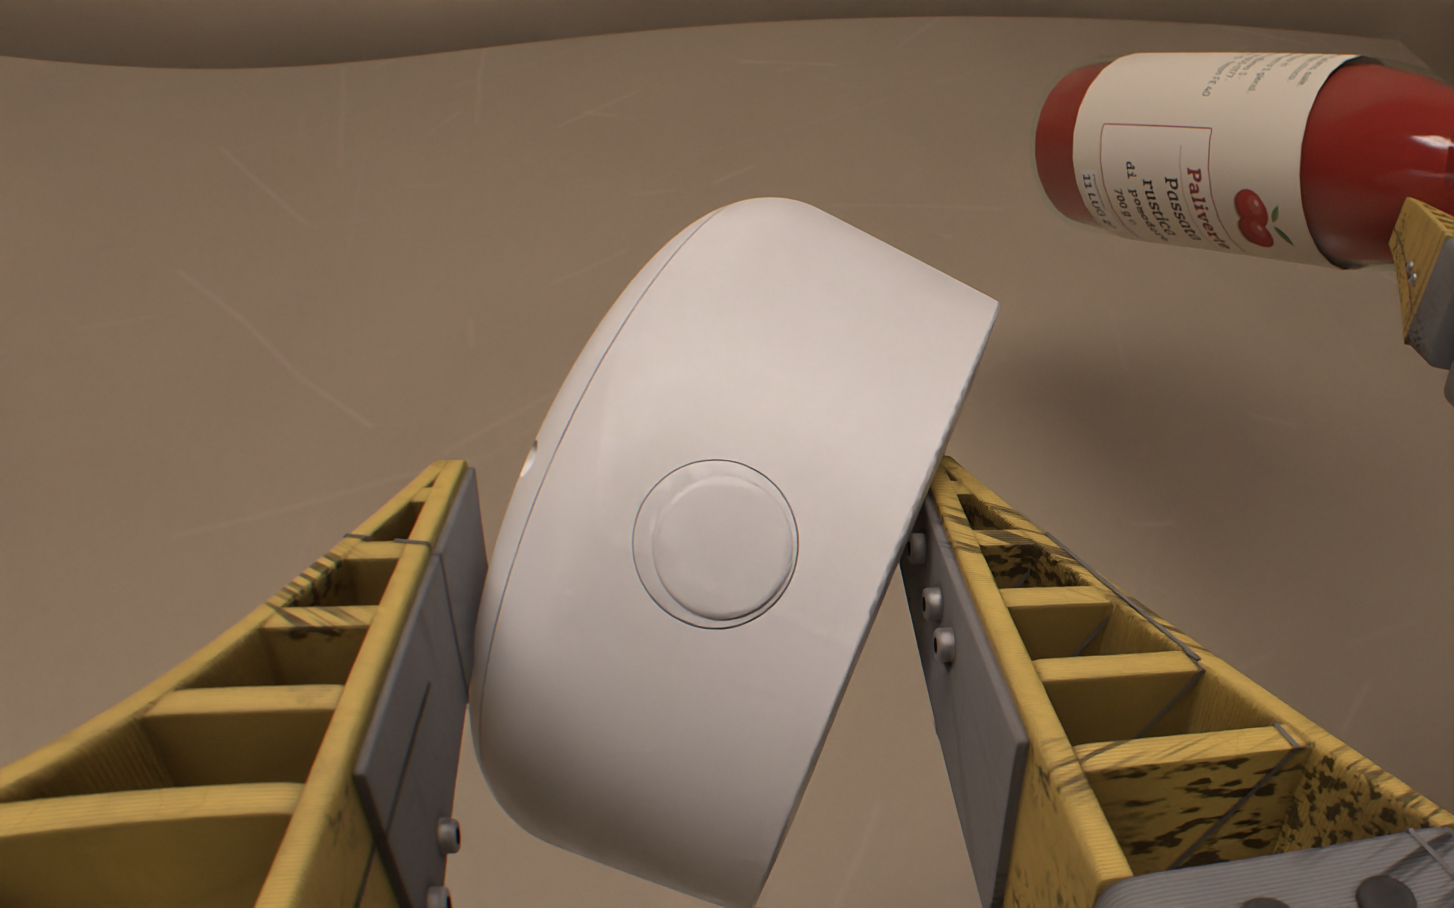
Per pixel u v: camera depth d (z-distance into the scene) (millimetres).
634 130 610
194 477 376
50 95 481
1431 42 1121
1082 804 79
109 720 61
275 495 386
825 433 109
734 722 105
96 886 56
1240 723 97
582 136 593
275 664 76
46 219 430
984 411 549
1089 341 607
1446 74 1173
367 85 566
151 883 58
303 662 77
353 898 62
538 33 665
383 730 71
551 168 567
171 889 59
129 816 55
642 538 100
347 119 541
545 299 504
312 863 56
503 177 550
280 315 441
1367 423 637
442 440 434
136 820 55
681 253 112
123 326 408
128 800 56
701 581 102
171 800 57
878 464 110
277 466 394
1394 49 1036
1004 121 728
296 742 69
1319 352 666
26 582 329
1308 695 501
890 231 617
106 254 429
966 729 103
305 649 77
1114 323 624
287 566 370
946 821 409
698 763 106
